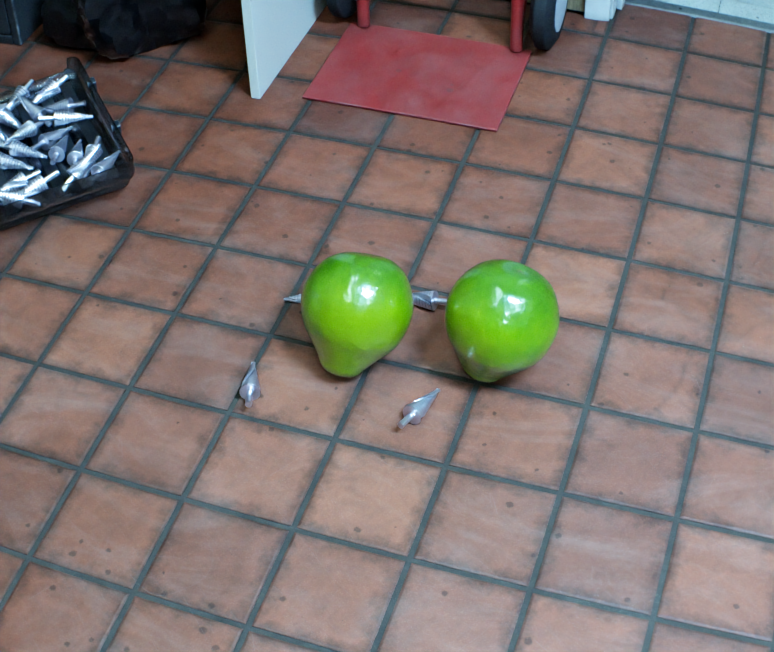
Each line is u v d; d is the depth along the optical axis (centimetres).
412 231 208.8
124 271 204.0
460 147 224.2
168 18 243.1
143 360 190.3
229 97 237.0
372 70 240.5
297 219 211.6
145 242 208.8
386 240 207.4
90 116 222.6
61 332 194.8
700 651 152.9
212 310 197.2
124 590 161.7
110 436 179.8
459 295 175.8
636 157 221.4
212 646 155.5
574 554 164.0
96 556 165.3
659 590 159.8
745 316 193.5
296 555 165.1
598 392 183.5
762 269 200.8
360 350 178.7
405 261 203.8
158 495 172.4
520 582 161.3
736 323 192.5
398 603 159.6
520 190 215.5
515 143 224.7
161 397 185.1
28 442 179.2
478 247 205.7
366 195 215.5
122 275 203.3
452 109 231.1
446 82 237.1
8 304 199.4
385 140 226.1
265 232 209.6
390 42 247.1
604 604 158.6
